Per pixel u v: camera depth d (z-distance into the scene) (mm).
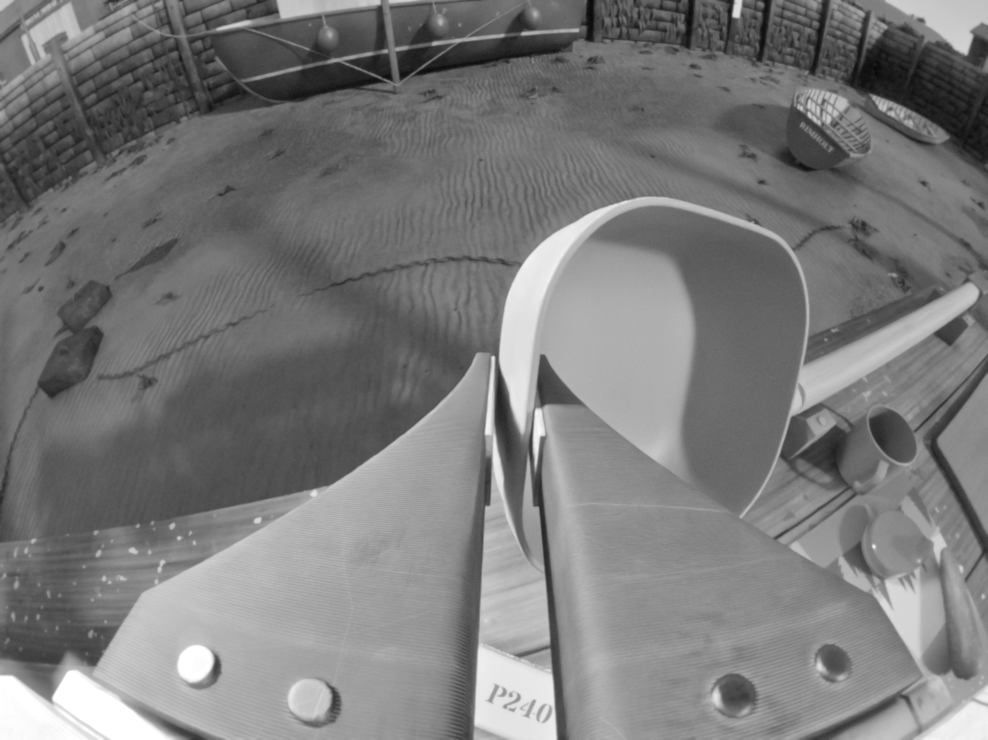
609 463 59
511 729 216
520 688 236
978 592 211
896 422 316
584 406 76
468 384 84
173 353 2907
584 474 56
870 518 305
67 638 239
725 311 129
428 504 50
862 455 312
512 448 84
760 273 109
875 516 290
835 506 325
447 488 53
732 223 83
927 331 370
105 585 291
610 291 122
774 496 344
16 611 238
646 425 141
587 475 56
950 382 401
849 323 490
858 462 317
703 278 126
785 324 109
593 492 53
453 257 3396
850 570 277
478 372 90
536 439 72
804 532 315
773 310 112
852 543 294
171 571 314
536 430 73
